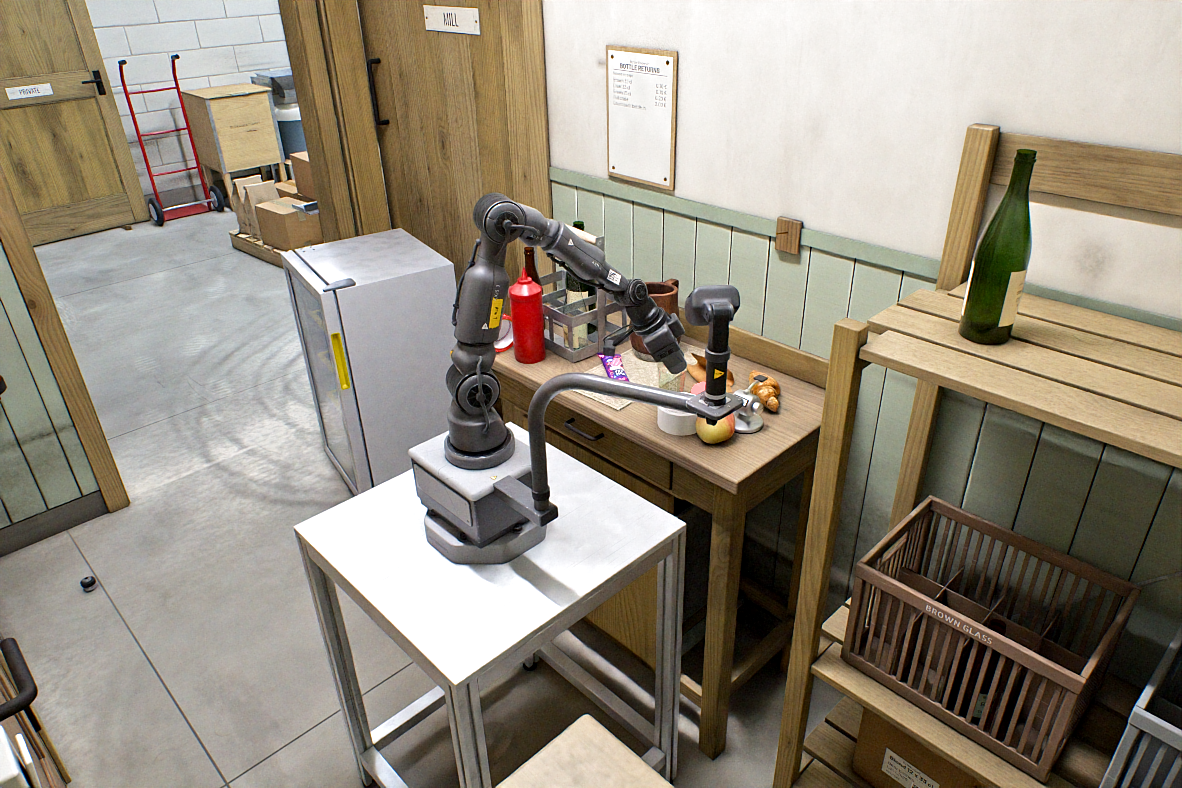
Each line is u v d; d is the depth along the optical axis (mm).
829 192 1687
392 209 3316
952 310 1398
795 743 1751
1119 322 1340
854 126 1596
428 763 2019
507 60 2480
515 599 1400
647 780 301
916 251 1596
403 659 2315
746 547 2270
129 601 2546
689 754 2025
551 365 1987
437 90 2797
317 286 2550
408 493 1676
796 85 1654
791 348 1884
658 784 299
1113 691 1561
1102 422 1072
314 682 2249
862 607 1550
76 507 2865
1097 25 1251
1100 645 1329
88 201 5788
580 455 1971
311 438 3365
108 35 5720
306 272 2662
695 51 1802
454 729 1319
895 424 1772
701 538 2049
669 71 1861
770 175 1777
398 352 2724
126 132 5999
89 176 5747
